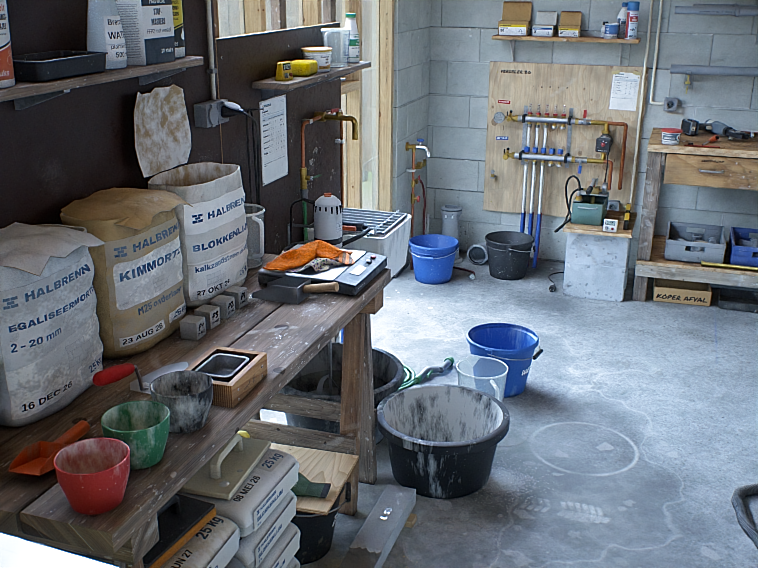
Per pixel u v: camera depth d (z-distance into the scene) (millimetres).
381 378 3595
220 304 2449
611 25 4896
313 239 3521
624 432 3532
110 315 2132
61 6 2131
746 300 4955
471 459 3009
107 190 2275
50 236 1875
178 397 1797
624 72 5092
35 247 1825
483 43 5320
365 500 3069
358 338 2831
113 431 1667
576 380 3980
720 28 4875
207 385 1901
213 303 2455
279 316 2479
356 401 2879
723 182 4587
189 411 1816
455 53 5393
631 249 5422
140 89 2477
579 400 3794
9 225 1990
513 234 5409
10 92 1788
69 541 1561
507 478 3207
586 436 3500
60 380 1914
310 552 2716
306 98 3564
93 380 1875
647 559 2768
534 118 5274
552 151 5271
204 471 2297
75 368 1960
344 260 2755
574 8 5088
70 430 1797
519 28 5079
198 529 2068
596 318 4694
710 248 4761
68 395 1957
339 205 3206
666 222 5302
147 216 2122
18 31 2005
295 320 2452
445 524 2938
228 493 2201
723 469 3272
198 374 1912
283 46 3310
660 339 4429
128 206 2142
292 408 3184
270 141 3294
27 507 1593
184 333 2316
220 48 2870
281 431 2969
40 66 1873
